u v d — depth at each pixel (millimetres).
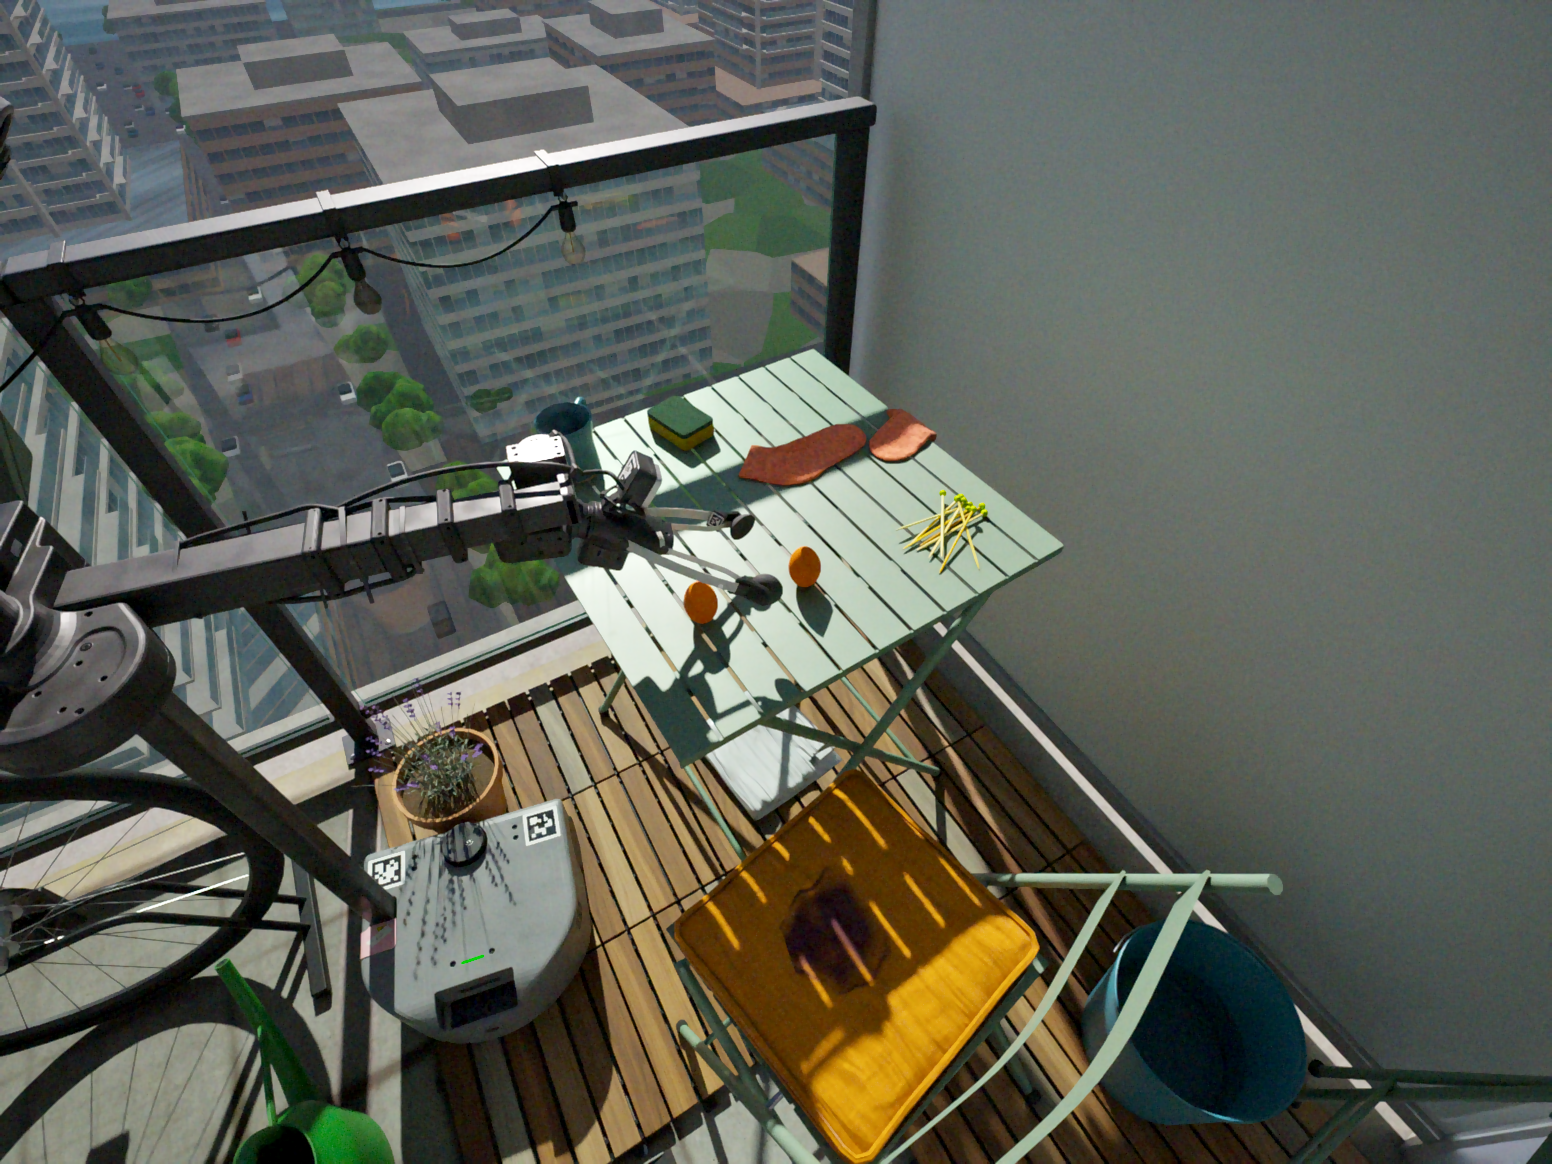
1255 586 1030
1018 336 1241
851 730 1636
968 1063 1223
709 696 859
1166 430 1061
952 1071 829
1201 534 1075
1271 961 1251
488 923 1212
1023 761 1609
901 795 1534
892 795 1534
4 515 601
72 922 1172
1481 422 740
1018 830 1484
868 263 1525
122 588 600
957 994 841
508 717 1656
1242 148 837
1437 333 744
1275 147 808
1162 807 1365
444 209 1026
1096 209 1026
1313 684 1008
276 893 1278
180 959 1286
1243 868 1246
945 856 954
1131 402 1095
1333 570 926
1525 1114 969
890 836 961
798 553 927
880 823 973
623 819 1498
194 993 1304
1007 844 1464
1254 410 938
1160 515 1125
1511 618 780
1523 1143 967
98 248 887
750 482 1111
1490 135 657
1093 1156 1136
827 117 1225
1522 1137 965
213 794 862
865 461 1144
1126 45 906
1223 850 1271
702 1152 1157
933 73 1187
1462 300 717
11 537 590
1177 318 982
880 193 1410
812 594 963
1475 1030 988
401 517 661
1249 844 1215
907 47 1214
